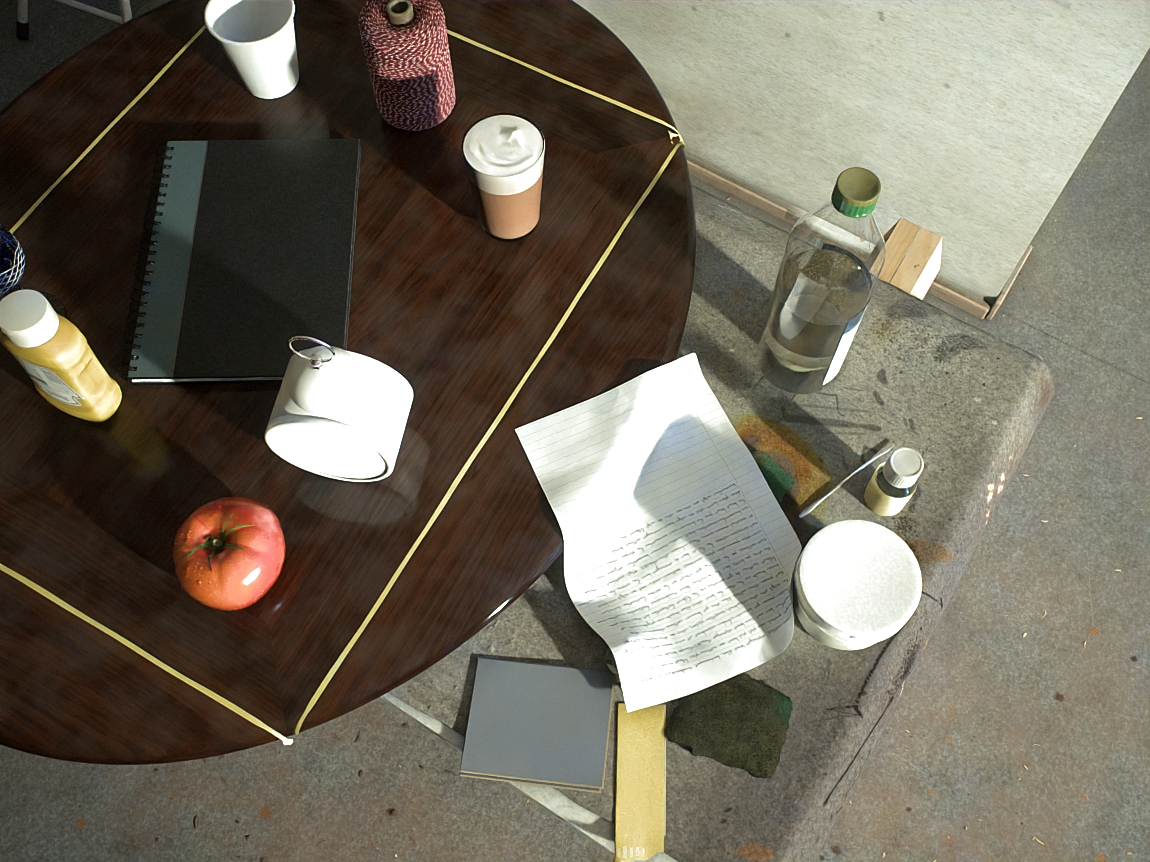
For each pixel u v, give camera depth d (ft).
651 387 3.386
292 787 5.410
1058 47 4.935
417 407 3.372
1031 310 6.589
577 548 3.234
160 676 3.015
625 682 3.051
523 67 3.969
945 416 3.497
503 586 3.124
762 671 3.152
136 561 3.160
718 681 3.109
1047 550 5.931
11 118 3.874
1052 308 6.595
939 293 6.577
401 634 3.064
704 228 3.816
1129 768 5.436
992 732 5.514
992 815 5.343
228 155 3.735
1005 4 4.916
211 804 5.377
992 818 5.337
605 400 3.376
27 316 2.958
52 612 3.095
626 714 3.095
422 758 5.468
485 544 3.179
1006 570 5.883
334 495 3.247
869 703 3.112
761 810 2.978
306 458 3.173
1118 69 4.855
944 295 6.566
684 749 3.058
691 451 3.451
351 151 3.749
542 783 3.013
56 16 7.656
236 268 3.537
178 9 4.099
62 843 5.301
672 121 3.870
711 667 3.130
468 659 3.170
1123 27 4.691
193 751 2.933
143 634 3.067
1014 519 6.009
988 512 3.436
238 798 5.389
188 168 3.709
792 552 3.284
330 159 3.733
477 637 3.198
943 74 5.398
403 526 3.204
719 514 3.338
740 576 3.269
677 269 3.589
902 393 3.540
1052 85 5.104
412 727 5.534
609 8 6.340
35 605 3.104
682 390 3.503
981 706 5.570
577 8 4.096
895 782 5.411
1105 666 5.657
